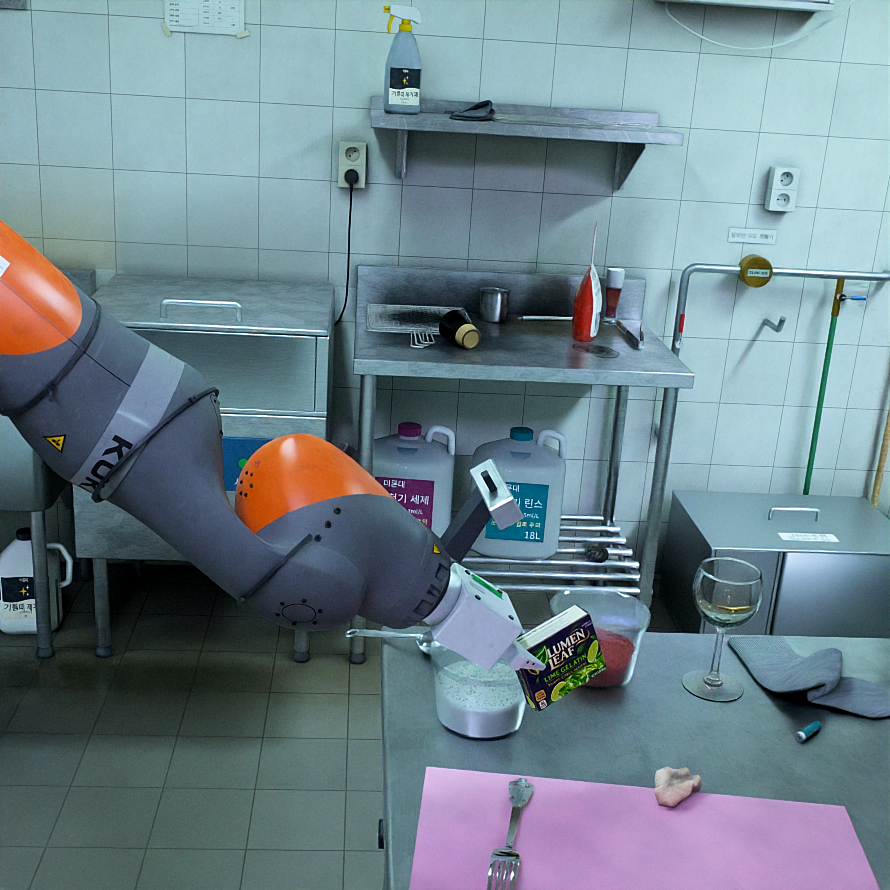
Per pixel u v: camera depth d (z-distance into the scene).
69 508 3.325
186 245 3.215
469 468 3.488
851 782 1.193
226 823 2.389
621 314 3.331
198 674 2.940
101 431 0.900
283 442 1.006
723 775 1.192
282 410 2.766
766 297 3.363
